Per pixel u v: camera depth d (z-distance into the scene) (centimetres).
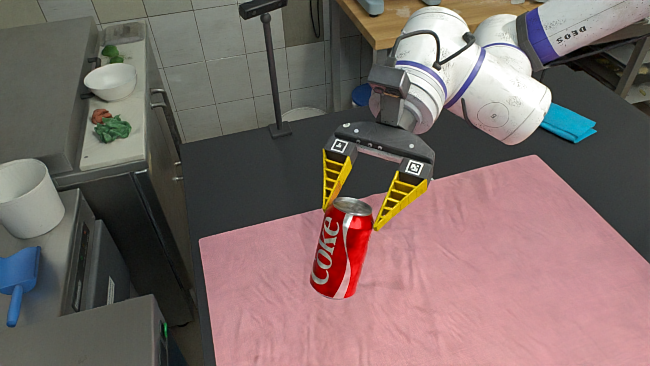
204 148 131.7
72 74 145.2
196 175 123.3
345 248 54.6
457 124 135.1
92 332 83.1
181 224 166.8
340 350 85.6
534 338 85.8
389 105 58.1
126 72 146.4
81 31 168.3
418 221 108.1
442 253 101.0
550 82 149.6
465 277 96.2
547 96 65.2
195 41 216.8
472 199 112.6
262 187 118.9
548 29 69.1
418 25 65.2
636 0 62.6
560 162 121.2
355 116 140.2
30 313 93.4
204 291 96.4
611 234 103.0
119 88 136.2
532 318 88.8
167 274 154.8
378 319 90.0
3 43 163.6
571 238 102.6
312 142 131.7
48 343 81.8
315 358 84.7
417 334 87.4
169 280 157.1
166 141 175.4
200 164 126.6
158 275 153.9
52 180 119.4
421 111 61.6
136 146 124.6
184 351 173.4
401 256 100.9
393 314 90.6
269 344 87.1
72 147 123.7
